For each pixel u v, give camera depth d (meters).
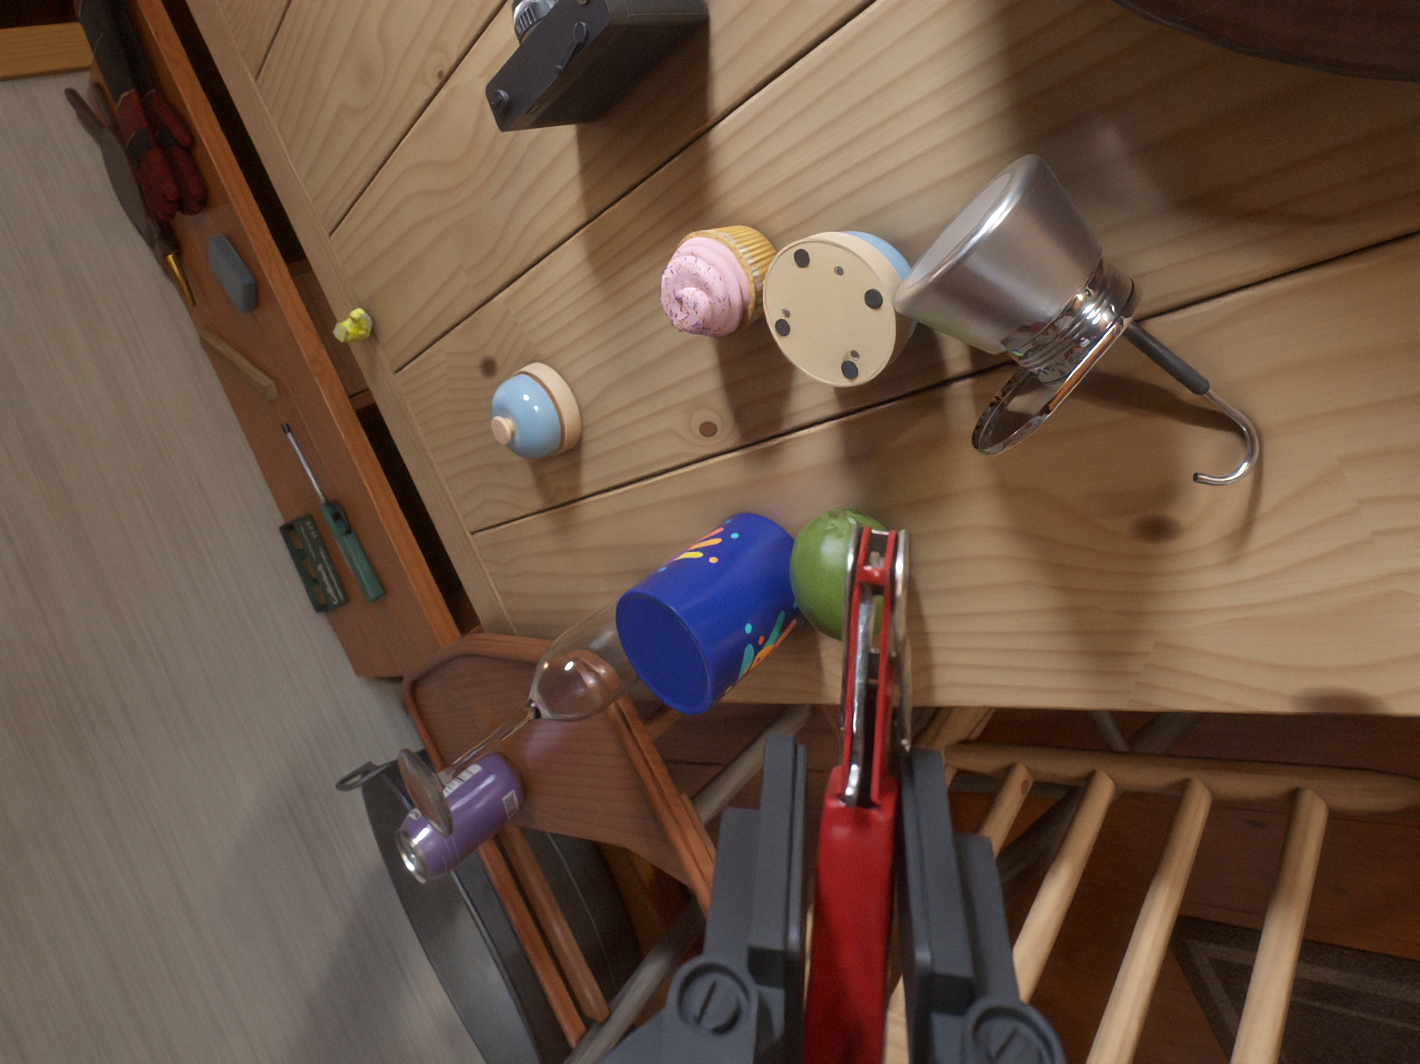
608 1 0.440
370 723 1.545
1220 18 0.289
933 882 0.130
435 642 1.224
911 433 0.474
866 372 0.420
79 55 1.625
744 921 0.134
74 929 1.247
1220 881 1.279
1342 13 0.268
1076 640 0.442
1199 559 0.387
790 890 0.131
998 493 0.448
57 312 1.486
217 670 1.445
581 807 0.843
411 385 0.888
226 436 1.569
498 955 1.174
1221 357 0.356
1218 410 0.363
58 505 1.399
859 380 0.424
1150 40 0.339
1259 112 0.322
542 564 0.810
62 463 1.420
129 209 1.532
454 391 0.827
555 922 1.040
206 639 1.450
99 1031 1.227
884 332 0.406
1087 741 1.365
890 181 0.437
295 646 1.520
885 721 0.146
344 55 0.779
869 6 0.418
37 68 1.577
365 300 0.903
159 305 1.578
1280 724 1.150
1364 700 0.358
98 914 1.266
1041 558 0.442
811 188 0.471
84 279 1.525
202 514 1.507
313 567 1.416
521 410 0.673
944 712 0.833
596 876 1.313
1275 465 0.354
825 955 0.139
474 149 0.682
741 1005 0.120
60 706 1.319
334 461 1.286
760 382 0.542
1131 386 0.385
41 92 1.586
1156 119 0.346
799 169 0.473
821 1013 0.138
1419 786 0.535
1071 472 0.417
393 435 0.958
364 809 1.496
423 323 0.829
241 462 1.568
